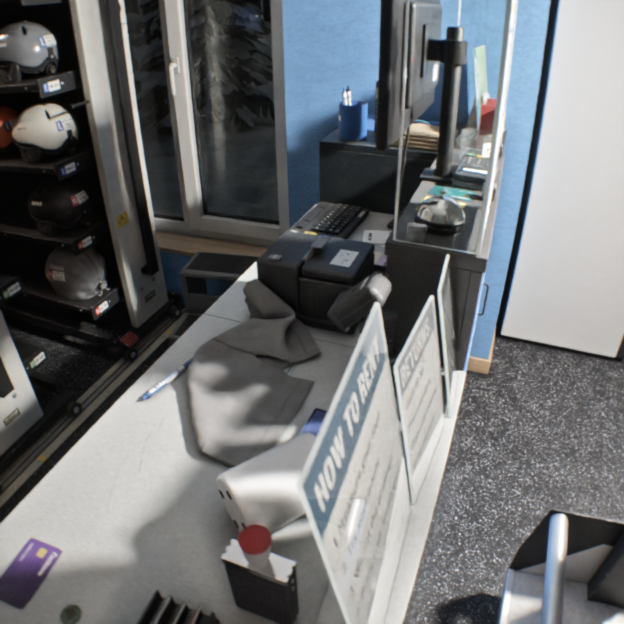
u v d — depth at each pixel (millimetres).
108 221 1976
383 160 1348
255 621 498
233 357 854
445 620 1232
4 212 2218
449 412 751
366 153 1355
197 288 2200
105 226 2027
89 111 1726
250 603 489
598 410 1882
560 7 1516
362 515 422
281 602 457
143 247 2178
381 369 481
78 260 2039
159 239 2498
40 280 2278
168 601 465
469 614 1241
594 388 1992
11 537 571
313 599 521
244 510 536
